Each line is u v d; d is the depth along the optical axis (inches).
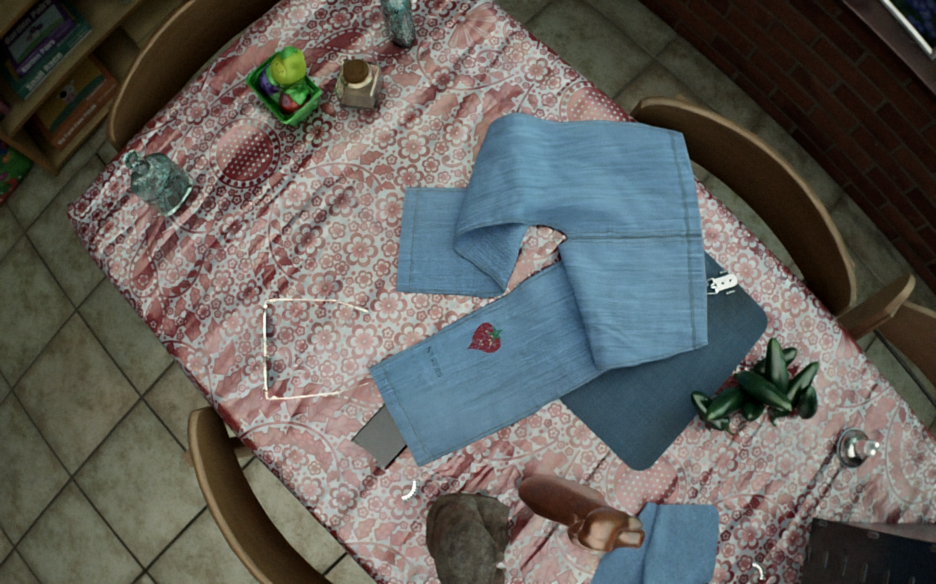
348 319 39.28
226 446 40.11
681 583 35.76
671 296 39.09
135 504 66.00
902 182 61.54
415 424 37.76
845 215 70.70
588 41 74.45
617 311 38.07
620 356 37.47
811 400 35.52
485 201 38.90
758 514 37.01
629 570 36.58
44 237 71.28
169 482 66.44
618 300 38.44
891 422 37.71
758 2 60.17
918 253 66.96
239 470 40.72
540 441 37.99
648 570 36.16
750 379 36.45
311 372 38.78
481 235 39.64
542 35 74.60
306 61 42.20
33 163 72.99
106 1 63.47
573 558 36.81
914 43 48.62
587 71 73.76
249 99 41.79
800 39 59.40
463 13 42.53
